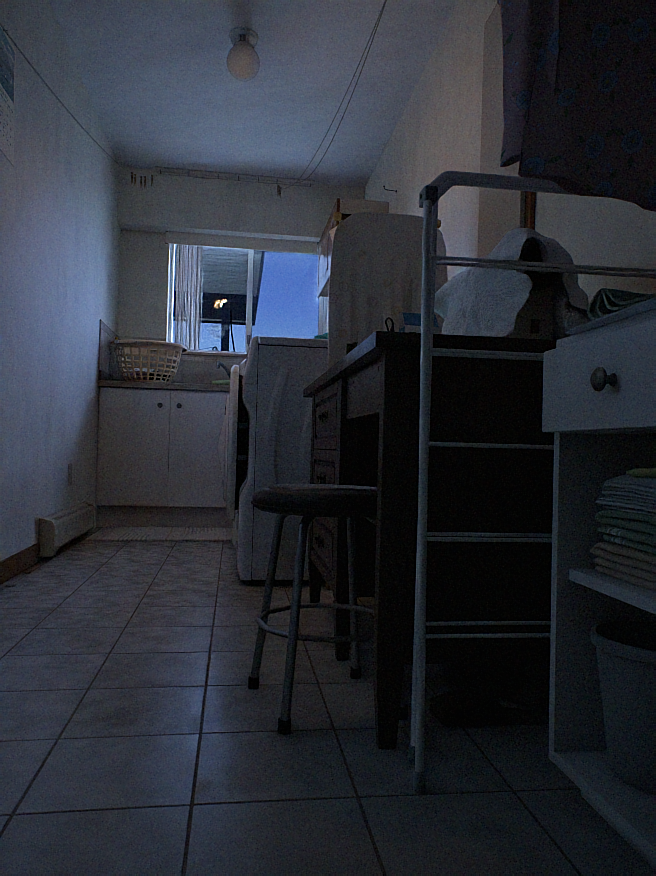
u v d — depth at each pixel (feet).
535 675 5.445
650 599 2.825
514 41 3.132
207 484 14.192
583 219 5.851
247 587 8.476
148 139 14.087
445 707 4.431
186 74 11.588
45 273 9.904
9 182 8.291
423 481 3.613
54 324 10.457
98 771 3.673
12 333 8.533
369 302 8.635
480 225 8.013
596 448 3.537
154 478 14.044
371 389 4.636
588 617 3.517
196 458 14.168
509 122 3.143
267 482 8.599
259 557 8.589
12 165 8.362
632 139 3.128
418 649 3.569
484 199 7.911
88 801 3.370
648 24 3.172
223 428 11.115
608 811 2.982
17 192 8.592
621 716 3.133
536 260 4.470
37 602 7.429
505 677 4.977
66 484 11.502
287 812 3.311
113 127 13.609
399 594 4.027
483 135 8.017
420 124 11.336
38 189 9.468
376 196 14.834
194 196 15.715
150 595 7.892
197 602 7.603
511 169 7.150
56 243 10.452
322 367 8.736
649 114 3.166
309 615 7.154
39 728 4.202
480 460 4.136
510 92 3.142
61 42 10.493
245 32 10.266
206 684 5.037
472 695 4.511
